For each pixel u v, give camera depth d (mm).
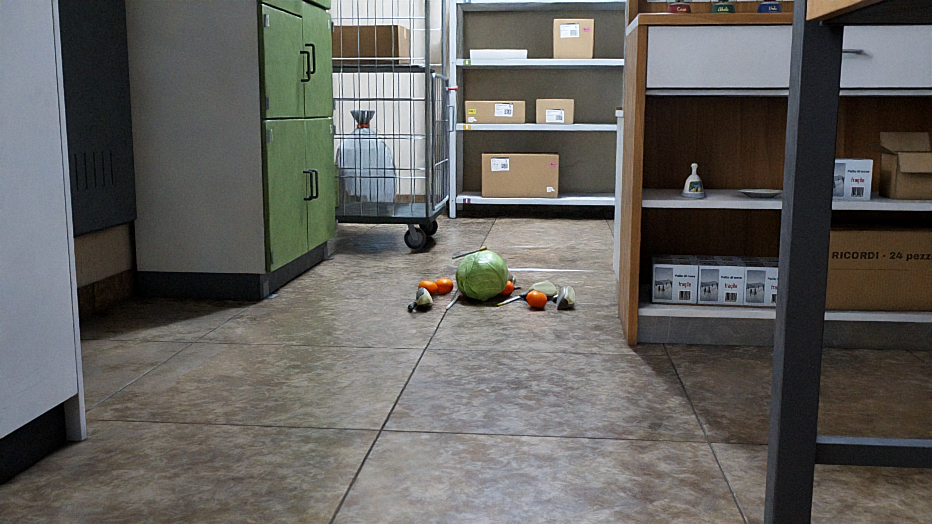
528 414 1884
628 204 2491
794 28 1143
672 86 2322
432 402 1960
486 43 5546
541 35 5506
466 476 1564
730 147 2687
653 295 2481
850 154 2657
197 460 1632
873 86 2275
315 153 3513
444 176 4553
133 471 1582
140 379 2121
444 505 1449
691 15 2279
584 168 5607
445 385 2081
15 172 1495
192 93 2921
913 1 871
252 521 1391
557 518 1404
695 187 2446
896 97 2620
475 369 2210
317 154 3543
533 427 1807
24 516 1406
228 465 1610
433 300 3007
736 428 1804
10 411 1493
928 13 978
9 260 1483
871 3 910
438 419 1853
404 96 5645
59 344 1638
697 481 1545
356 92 5670
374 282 3318
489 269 2941
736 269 2433
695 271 2451
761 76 2297
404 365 2243
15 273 1500
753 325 2431
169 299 3013
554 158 5205
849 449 1194
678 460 1638
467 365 2244
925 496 1488
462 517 1407
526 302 2986
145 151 2966
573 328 2628
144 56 2917
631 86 2463
